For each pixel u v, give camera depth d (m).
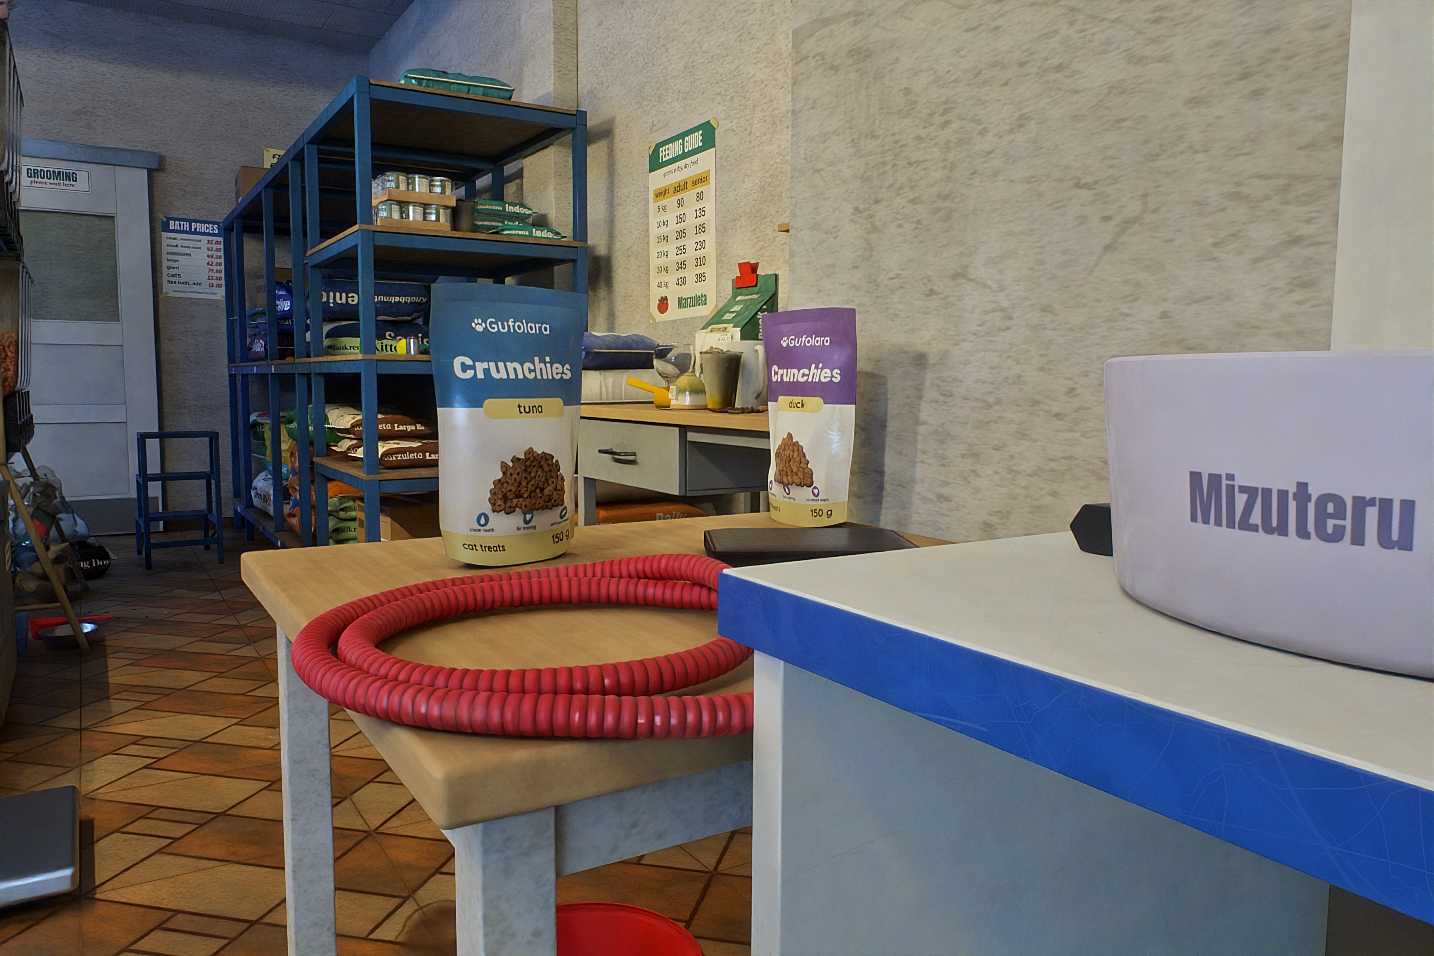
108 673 3.189
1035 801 0.432
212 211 6.078
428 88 3.228
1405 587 0.230
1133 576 0.306
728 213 3.005
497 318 0.687
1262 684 0.231
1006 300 0.778
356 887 1.862
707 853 2.003
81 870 1.920
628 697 0.365
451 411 0.665
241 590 4.435
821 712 0.366
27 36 5.539
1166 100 0.658
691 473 2.137
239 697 2.958
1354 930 0.560
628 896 1.835
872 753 0.381
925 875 0.401
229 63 6.060
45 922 1.737
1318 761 0.189
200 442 6.147
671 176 3.277
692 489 2.141
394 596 0.532
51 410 5.698
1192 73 0.642
